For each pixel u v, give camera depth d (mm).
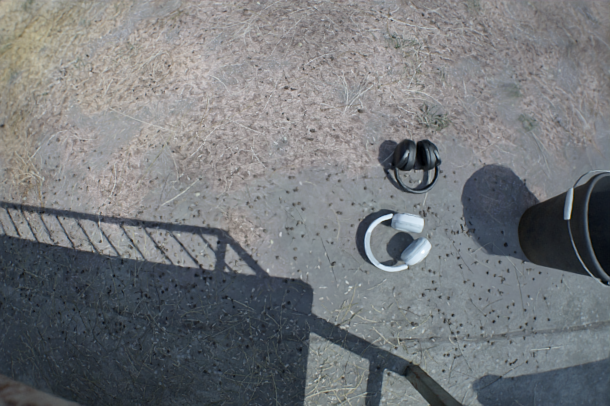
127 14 928
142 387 666
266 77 863
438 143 829
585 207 503
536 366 686
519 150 833
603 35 997
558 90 895
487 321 719
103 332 693
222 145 812
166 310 715
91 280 724
